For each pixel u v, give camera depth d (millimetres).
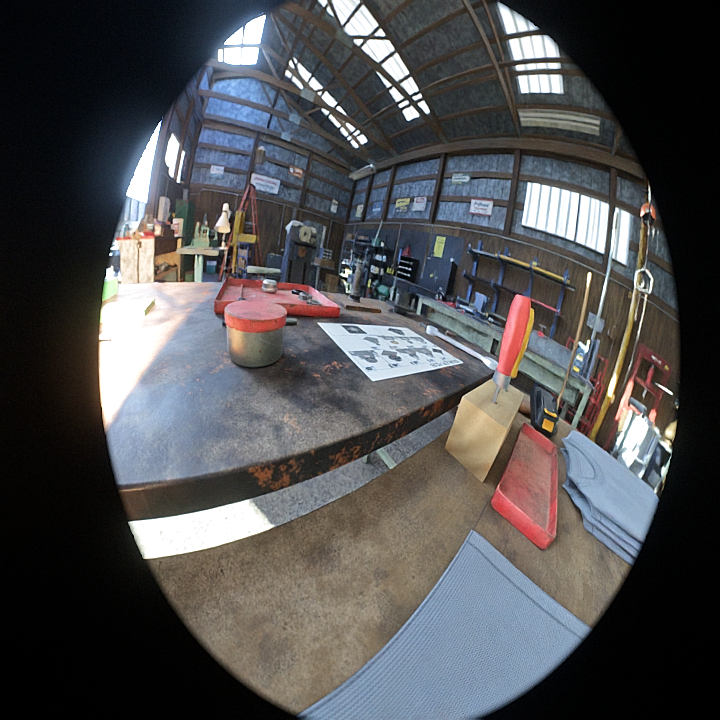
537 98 1873
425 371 341
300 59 2923
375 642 73
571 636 51
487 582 110
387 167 6201
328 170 6842
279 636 58
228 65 1547
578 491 201
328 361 266
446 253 4557
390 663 61
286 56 2804
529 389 3246
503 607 91
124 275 816
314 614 78
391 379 278
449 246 4477
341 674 53
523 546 142
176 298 265
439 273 4444
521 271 3252
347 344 339
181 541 383
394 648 70
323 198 7190
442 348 520
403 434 226
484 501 194
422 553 135
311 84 3843
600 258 2099
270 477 115
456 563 126
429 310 2257
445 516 171
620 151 1211
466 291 4235
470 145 3664
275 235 6290
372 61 2226
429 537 149
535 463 267
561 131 2033
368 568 116
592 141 1625
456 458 250
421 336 564
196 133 2765
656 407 1127
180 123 1757
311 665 52
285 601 77
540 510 181
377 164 6361
